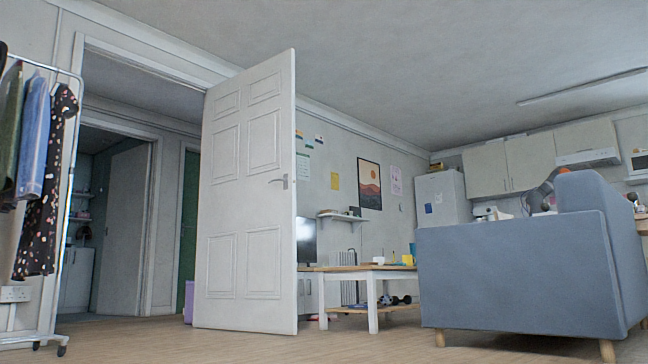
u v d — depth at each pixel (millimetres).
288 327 2637
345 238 4827
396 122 5399
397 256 5600
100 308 5046
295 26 3324
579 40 3625
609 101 4909
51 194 2166
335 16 3210
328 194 4732
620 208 2222
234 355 1972
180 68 3541
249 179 3119
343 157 5069
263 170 3028
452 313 2028
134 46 3262
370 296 2681
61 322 4108
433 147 6463
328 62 3880
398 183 5951
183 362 1830
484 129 5729
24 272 2202
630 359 1716
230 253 3108
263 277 2846
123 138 5774
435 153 6711
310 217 4440
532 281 1817
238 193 3173
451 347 2069
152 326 3454
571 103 4937
